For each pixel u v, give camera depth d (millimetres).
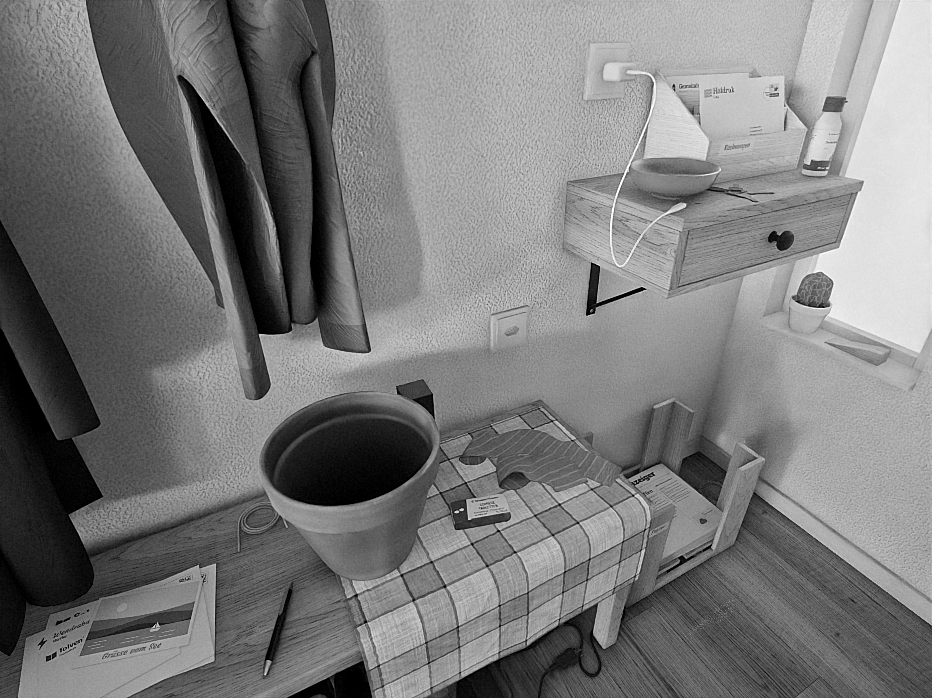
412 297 901
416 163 797
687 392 1462
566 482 916
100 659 662
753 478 1185
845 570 1242
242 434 866
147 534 866
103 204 633
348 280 670
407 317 915
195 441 832
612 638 1090
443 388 1028
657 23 883
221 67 489
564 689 1032
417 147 786
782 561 1271
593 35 838
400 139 769
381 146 760
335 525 622
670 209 748
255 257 627
